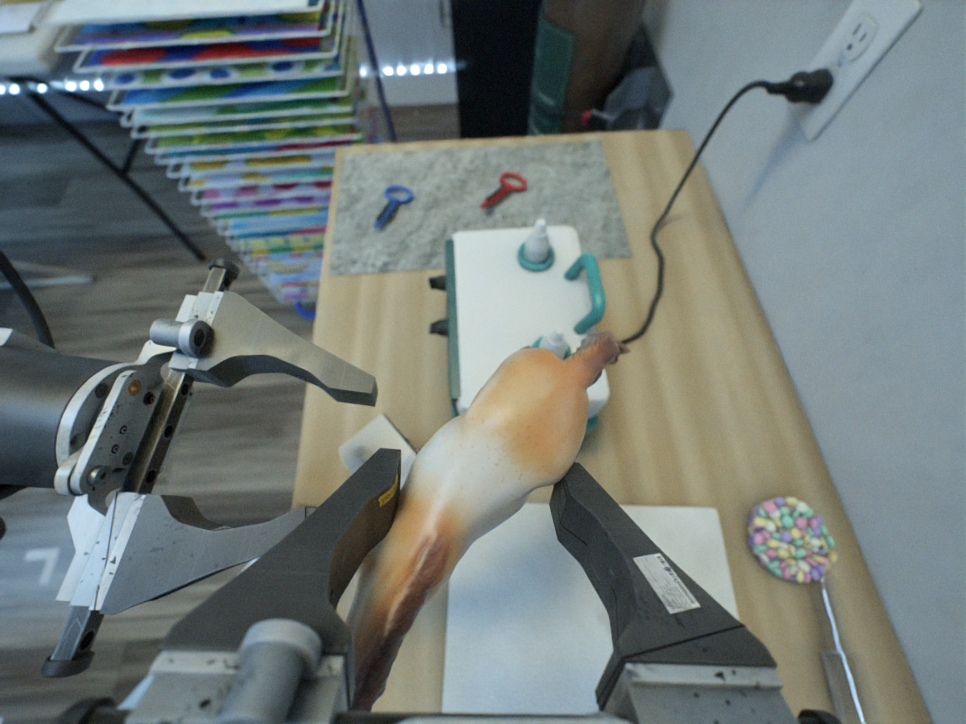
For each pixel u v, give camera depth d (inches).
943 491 12.37
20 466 5.64
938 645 12.80
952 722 12.55
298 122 31.13
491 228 21.58
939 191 11.95
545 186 22.84
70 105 71.00
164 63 26.84
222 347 6.99
